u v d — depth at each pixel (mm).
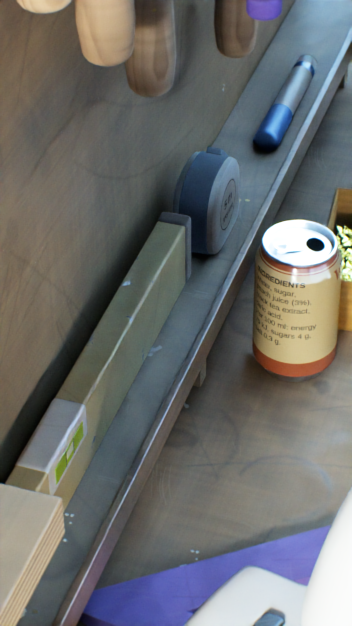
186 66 1222
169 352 1129
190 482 1147
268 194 1267
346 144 1496
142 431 1065
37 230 974
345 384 1229
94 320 1121
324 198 1427
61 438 979
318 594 530
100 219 1090
